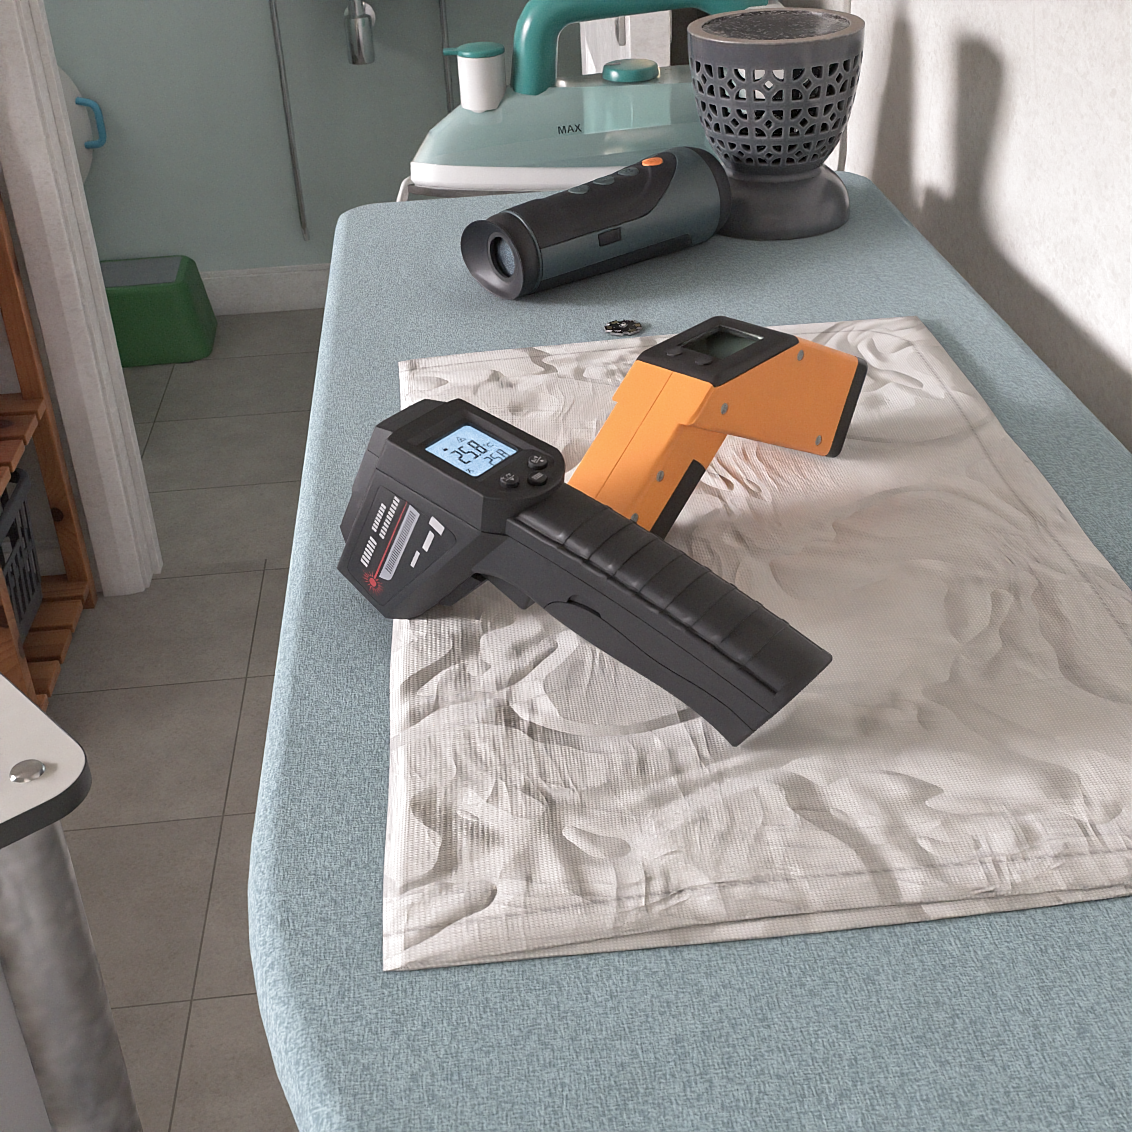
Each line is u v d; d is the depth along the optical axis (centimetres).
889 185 119.8
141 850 182.5
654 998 41.0
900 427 70.3
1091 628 55.0
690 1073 38.7
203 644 221.8
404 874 45.5
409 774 49.7
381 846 46.9
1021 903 43.3
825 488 65.6
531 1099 38.3
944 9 103.7
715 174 91.8
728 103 92.2
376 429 54.2
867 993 40.8
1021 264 93.3
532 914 43.5
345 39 302.5
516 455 53.3
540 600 52.4
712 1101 38.0
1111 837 45.2
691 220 91.3
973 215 101.1
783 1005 40.6
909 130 113.5
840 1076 38.5
